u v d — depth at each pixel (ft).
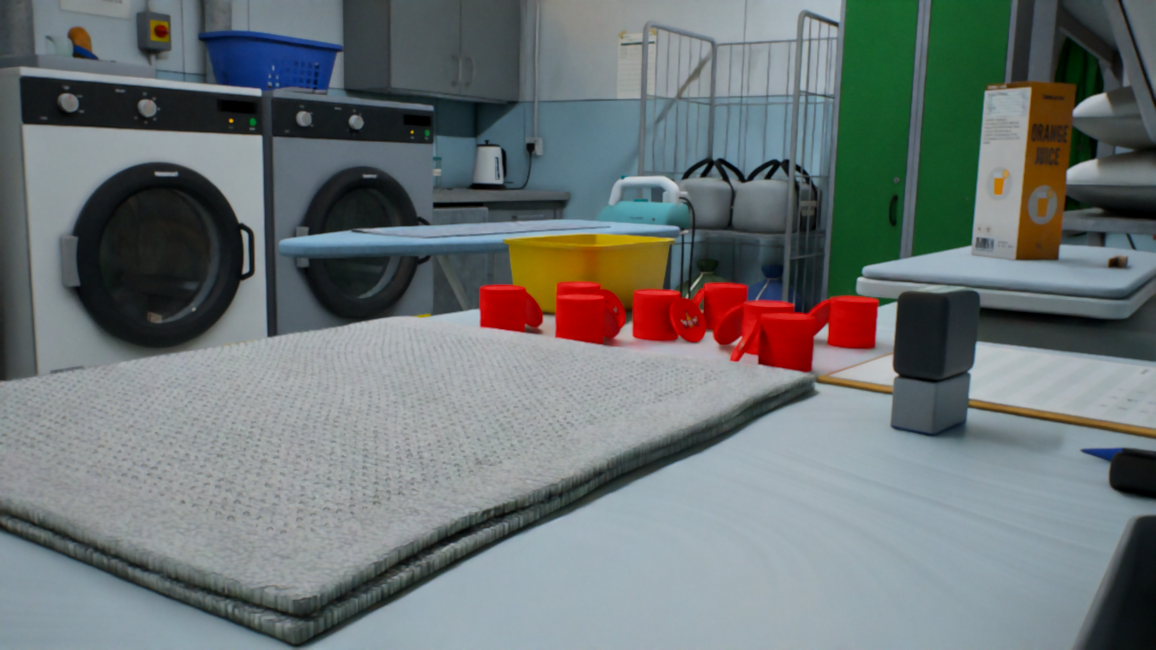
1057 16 5.169
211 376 1.960
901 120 11.234
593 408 1.772
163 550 1.065
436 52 14.508
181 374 1.972
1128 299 2.993
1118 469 1.454
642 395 1.888
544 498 1.305
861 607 1.051
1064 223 5.250
